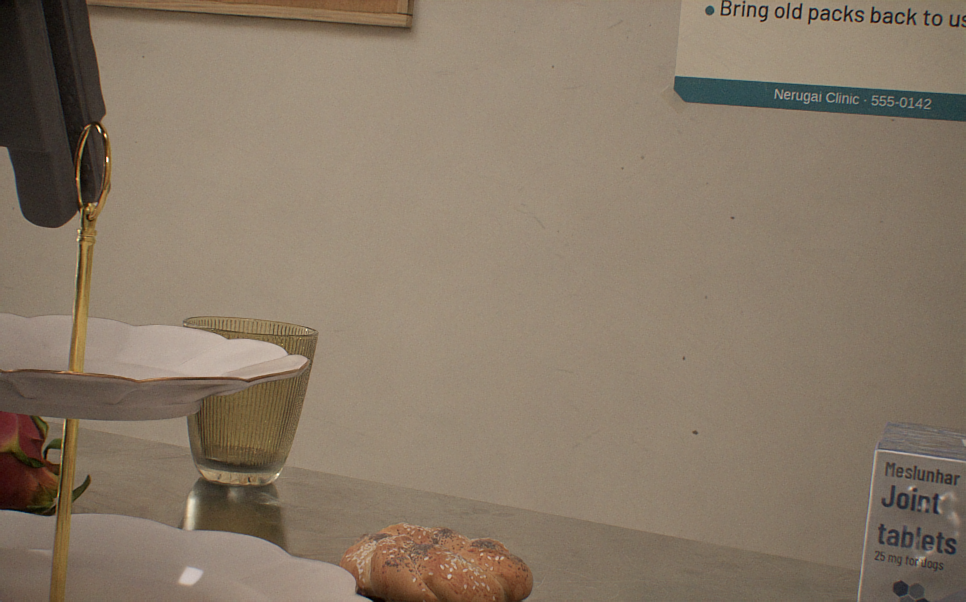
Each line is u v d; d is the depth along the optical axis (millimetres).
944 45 2006
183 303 2413
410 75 2269
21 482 951
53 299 2497
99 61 2455
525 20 2205
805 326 2078
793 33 2073
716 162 2114
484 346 2239
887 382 2042
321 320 2330
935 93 2012
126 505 1041
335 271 2320
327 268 2324
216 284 2391
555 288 2200
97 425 2474
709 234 2120
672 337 2142
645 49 2145
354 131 2303
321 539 1004
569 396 2196
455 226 2250
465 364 2250
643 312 2156
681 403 2140
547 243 2202
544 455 2212
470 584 860
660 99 2139
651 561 1033
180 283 2414
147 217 2431
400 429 2289
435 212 2261
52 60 720
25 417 959
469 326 2247
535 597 920
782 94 2081
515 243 2219
